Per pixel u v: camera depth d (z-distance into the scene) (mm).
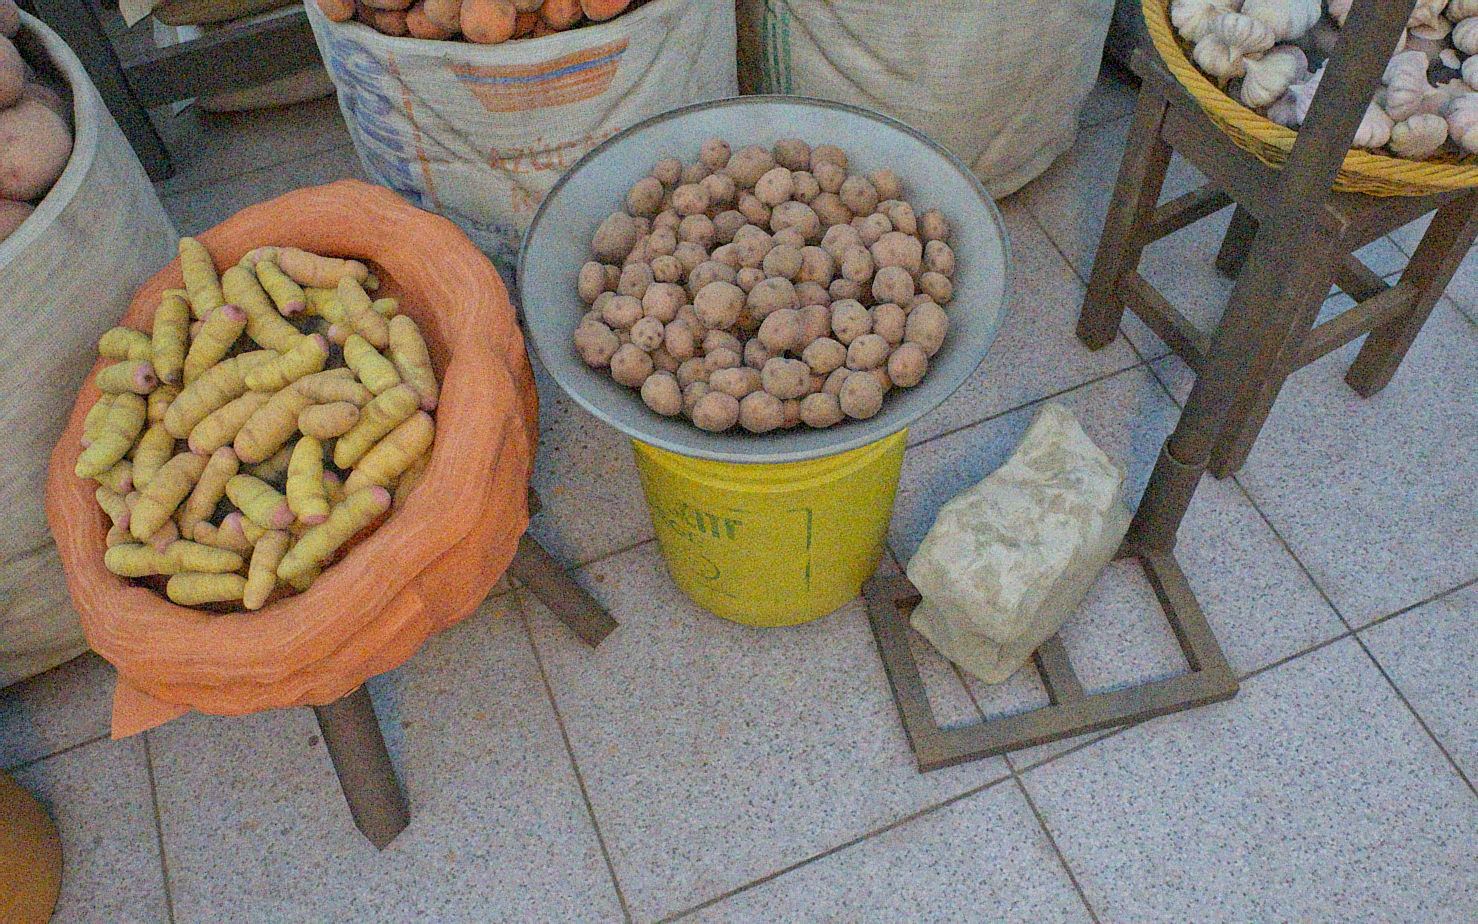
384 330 1025
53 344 1100
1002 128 1565
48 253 1066
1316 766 1263
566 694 1331
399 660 1024
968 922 1188
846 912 1196
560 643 1365
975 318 1070
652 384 1028
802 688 1327
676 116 1205
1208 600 1372
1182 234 1682
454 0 1235
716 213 1167
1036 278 1645
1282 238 1013
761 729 1303
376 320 1023
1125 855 1219
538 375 1577
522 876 1224
